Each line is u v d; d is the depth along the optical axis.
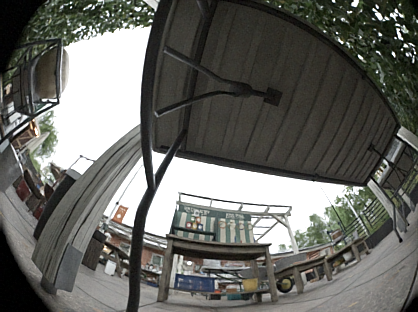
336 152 0.654
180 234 1.653
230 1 0.275
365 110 0.503
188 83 0.469
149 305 0.367
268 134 0.591
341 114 0.529
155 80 0.431
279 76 0.441
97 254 0.777
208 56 0.417
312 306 0.265
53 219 0.103
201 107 0.522
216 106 0.522
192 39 0.364
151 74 0.142
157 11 0.092
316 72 0.435
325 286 0.644
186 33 0.362
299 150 0.640
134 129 0.530
